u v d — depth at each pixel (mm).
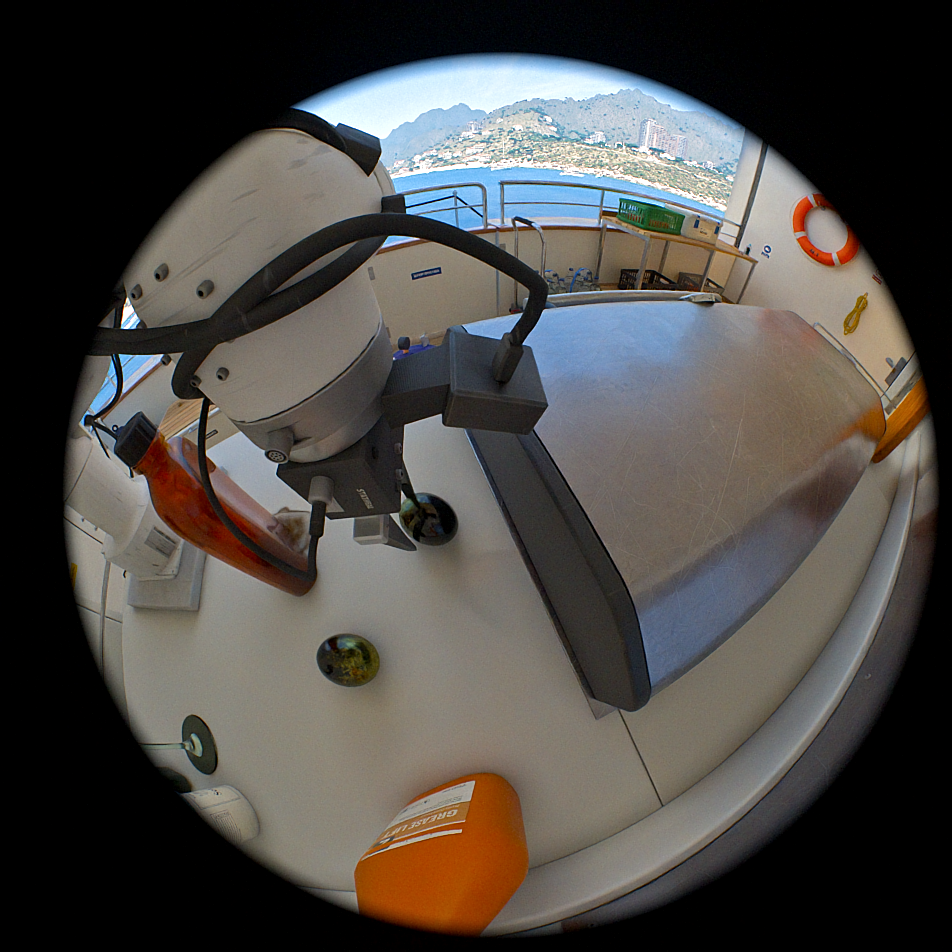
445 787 160
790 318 360
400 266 1512
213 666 204
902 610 113
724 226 1913
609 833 143
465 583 263
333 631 238
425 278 1648
